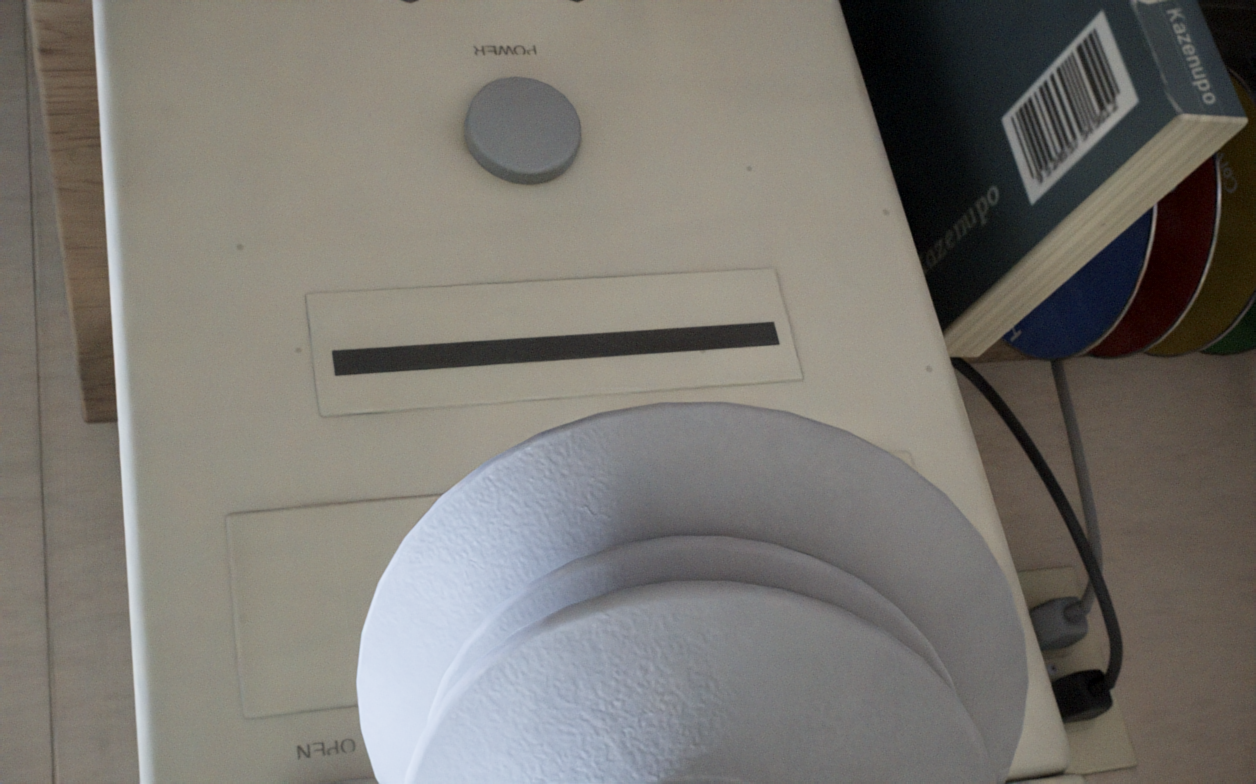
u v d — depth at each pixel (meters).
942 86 0.402
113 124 0.323
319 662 0.281
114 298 0.308
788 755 0.085
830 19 0.379
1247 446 0.942
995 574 0.098
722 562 0.089
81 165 0.567
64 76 0.520
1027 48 0.370
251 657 0.278
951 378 0.340
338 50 0.343
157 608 0.280
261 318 0.310
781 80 0.367
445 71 0.347
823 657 0.084
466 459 0.306
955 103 0.397
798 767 0.085
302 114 0.334
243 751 0.272
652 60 0.361
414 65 0.346
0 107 0.846
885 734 0.086
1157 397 0.943
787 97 0.365
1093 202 0.351
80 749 0.707
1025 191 0.372
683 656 0.084
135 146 0.321
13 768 0.697
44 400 0.777
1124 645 0.860
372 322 0.314
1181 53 0.334
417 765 0.089
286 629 0.282
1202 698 0.856
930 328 0.344
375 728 0.104
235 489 0.293
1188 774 0.833
